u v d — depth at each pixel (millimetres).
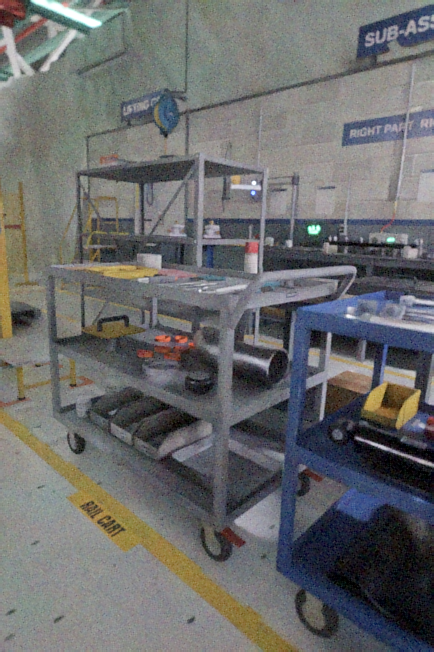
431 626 932
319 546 1173
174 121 5310
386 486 852
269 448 1700
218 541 1310
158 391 1338
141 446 1628
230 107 5048
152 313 2230
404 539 1164
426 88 3583
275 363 1478
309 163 4433
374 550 1100
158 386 1427
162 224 6078
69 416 1924
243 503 1301
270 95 4645
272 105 4645
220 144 5234
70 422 1811
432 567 1098
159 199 6075
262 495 1376
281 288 1519
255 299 1160
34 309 4700
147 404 1903
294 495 1038
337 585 1039
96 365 1588
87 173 2902
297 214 4616
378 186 3973
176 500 1351
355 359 3571
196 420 1835
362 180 4074
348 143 4113
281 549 1072
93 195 7381
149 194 6215
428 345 758
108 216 7149
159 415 1768
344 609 964
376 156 3948
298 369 960
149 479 1444
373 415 1183
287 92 4496
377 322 819
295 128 4489
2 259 2924
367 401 1225
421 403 1299
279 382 1471
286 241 4298
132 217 6688
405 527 1200
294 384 973
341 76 4067
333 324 884
